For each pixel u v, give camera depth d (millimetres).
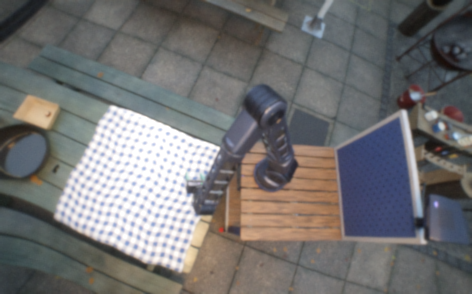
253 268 2077
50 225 1519
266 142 1002
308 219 1414
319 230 1407
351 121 2653
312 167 1523
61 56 1864
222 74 2558
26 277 1781
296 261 2150
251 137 782
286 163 1088
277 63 2709
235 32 2737
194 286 1965
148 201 1391
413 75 3046
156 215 1377
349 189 1384
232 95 2508
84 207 1324
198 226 1397
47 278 1793
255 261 2096
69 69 1844
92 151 1416
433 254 2377
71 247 1506
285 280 2089
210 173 921
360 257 2249
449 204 740
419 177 2495
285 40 2820
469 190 2144
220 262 2049
